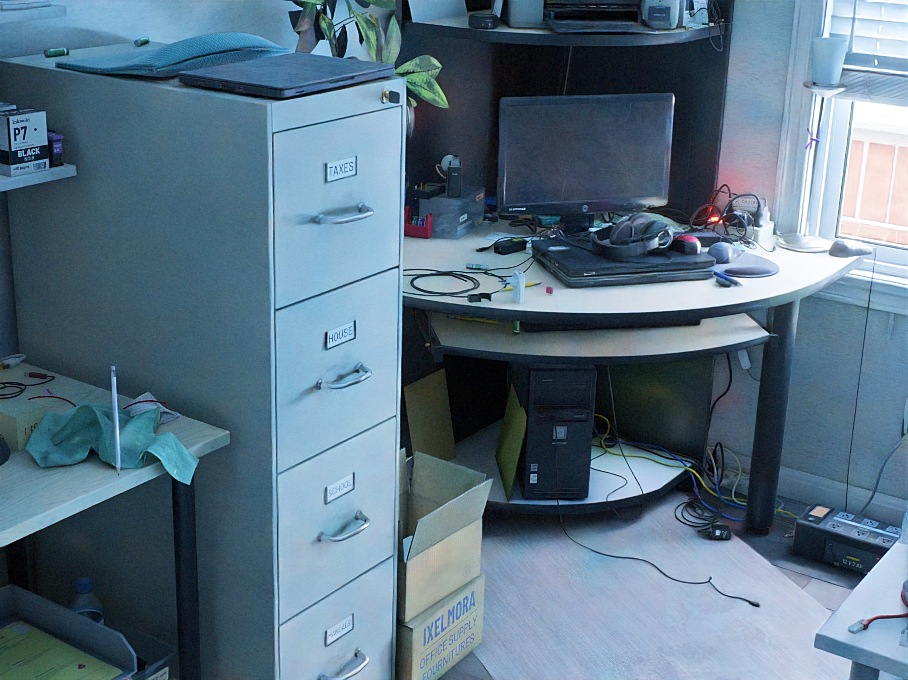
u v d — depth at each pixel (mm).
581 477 3730
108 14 2880
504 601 3442
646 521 3870
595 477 3894
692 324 3474
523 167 3621
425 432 3856
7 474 2315
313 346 2539
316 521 2662
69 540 2918
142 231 2549
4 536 2132
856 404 3824
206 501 2641
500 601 3442
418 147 3724
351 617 2830
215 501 2627
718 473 4061
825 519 3696
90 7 2838
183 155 2440
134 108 2478
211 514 2643
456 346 3287
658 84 3858
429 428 3872
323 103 2417
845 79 3635
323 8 3172
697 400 3974
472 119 3905
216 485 2614
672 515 3909
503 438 3926
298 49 3105
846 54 3631
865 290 3752
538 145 3616
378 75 2539
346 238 2550
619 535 3787
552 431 3679
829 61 3557
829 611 3442
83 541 2892
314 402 2577
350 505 2743
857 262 3648
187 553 2553
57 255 2702
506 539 3747
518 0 3456
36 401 2611
